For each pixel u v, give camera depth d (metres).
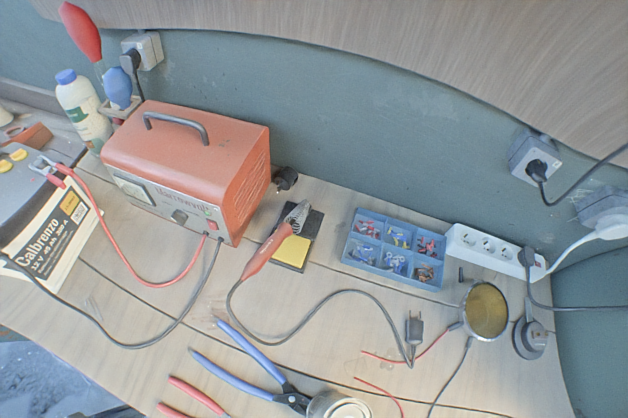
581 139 0.258
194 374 0.366
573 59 0.203
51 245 0.368
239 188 0.399
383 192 0.558
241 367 0.382
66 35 0.434
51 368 0.962
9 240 0.294
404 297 0.463
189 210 0.409
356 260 0.488
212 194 0.355
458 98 0.338
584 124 0.243
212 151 0.387
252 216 0.511
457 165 0.434
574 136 0.259
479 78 0.268
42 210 0.336
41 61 0.530
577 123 0.246
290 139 0.523
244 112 0.501
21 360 0.966
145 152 0.378
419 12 0.235
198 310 0.422
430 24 0.241
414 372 0.393
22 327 0.351
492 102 0.284
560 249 0.479
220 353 0.390
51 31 0.437
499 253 0.479
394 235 0.511
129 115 0.458
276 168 0.591
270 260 0.467
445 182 0.475
